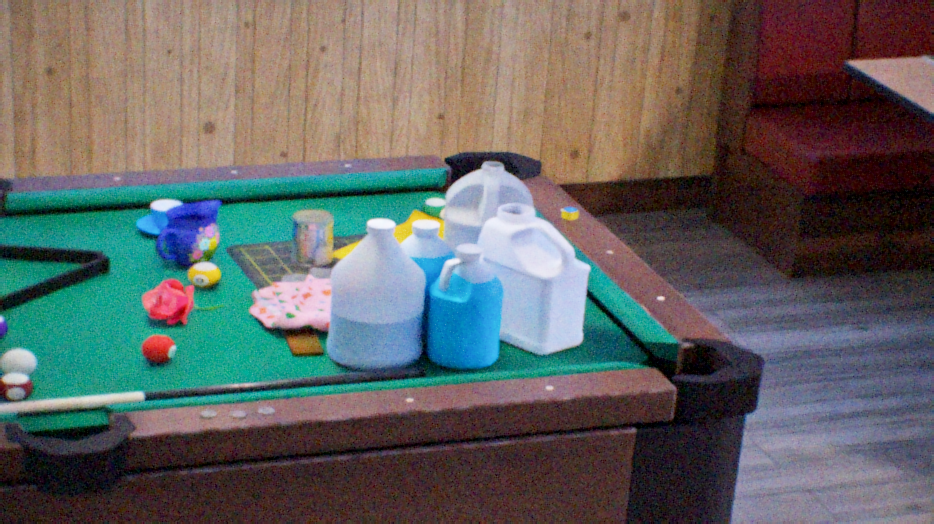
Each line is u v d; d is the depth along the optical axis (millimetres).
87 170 6331
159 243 4433
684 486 4062
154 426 3751
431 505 3925
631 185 6832
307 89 6401
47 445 3665
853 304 6289
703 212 6911
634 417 3983
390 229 4006
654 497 4055
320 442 3823
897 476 5328
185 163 6403
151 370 4050
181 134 6358
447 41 6452
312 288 4355
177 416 3789
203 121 6358
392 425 3848
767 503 5174
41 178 4816
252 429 3773
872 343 6044
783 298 6307
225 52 6278
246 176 4882
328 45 6355
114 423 3753
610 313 4668
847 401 5701
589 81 6642
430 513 3933
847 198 6367
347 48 6376
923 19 6595
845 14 6517
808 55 6530
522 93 6599
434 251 4138
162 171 4888
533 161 5045
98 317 4256
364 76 6431
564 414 3938
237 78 6325
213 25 6231
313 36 6329
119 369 4048
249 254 4573
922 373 5879
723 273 6459
